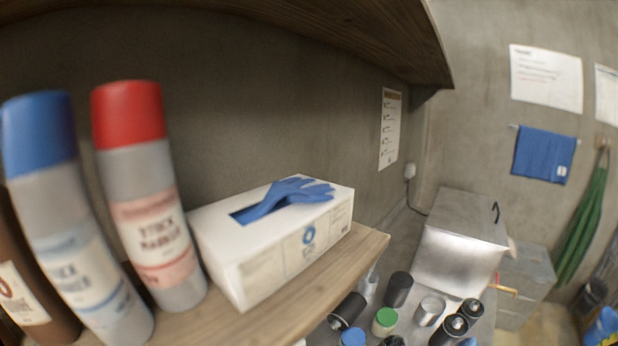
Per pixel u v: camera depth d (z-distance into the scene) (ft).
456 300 1.570
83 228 0.228
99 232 0.283
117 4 0.383
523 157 2.943
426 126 4.758
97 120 0.272
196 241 0.595
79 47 0.331
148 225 0.371
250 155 1.065
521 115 3.002
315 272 0.695
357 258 0.765
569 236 2.064
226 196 0.994
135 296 0.344
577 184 1.987
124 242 0.354
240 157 1.020
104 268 0.261
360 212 2.328
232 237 0.546
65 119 0.196
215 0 0.606
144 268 0.377
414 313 1.523
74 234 0.201
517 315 2.193
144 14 0.491
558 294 2.019
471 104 3.868
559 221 2.395
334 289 0.610
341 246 0.848
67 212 0.193
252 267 0.502
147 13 0.499
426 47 1.141
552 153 2.357
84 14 0.290
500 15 2.608
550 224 2.605
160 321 0.388
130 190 0.335
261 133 1.092
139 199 0.352
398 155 3.086
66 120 0.200
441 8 3.604
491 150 3.723
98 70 0.427
